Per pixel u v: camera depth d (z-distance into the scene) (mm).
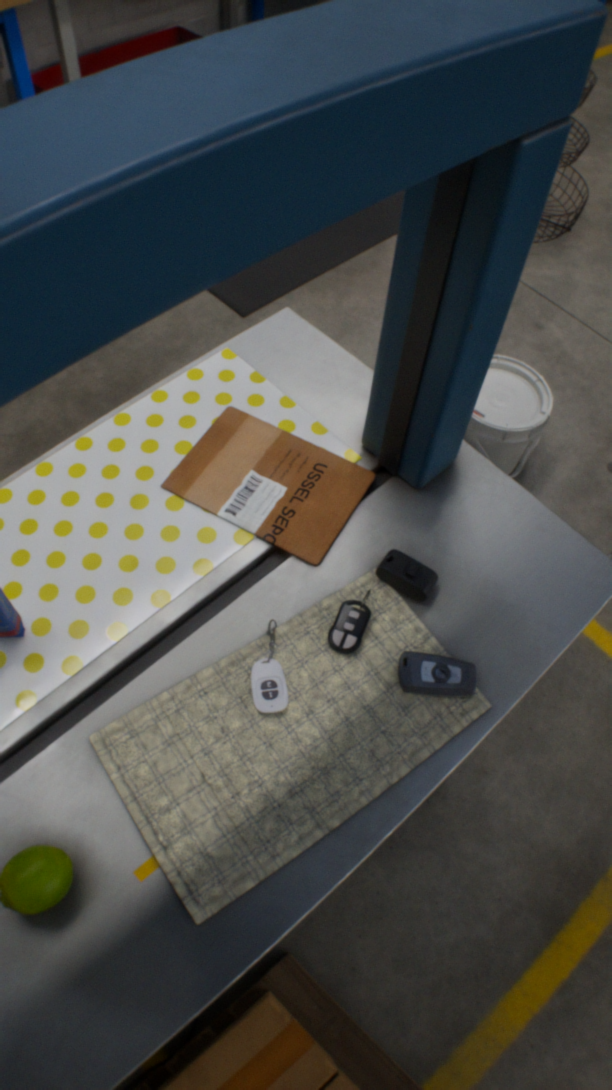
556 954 1277
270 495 827
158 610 750
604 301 2277
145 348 2041
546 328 2182
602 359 2127
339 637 730
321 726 692
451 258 578
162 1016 553
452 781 1453
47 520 799
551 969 1262
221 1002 1212
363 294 2209
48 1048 531
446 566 796
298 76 315
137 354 2027
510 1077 1157
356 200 378
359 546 804
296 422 890
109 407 1920
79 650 722
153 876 614
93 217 267
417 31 355
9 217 247
